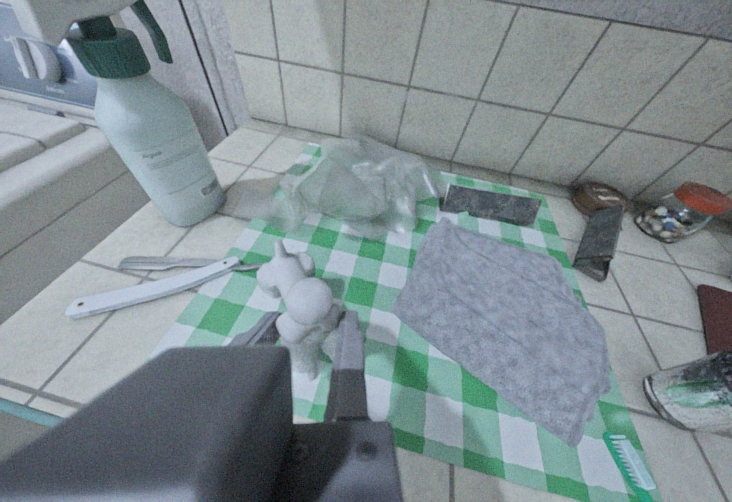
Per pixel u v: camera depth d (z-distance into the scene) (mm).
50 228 338
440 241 286
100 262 271
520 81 359
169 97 235
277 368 52
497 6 309
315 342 176
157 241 295
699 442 220
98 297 238
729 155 369
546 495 188
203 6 388
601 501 188
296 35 379
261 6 362
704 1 278
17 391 195
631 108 354
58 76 377
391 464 53
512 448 203
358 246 320
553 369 221
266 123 495
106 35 188
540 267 299
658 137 372
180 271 274
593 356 226
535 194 433
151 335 230
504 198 356
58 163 335
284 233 321
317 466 52
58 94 394
